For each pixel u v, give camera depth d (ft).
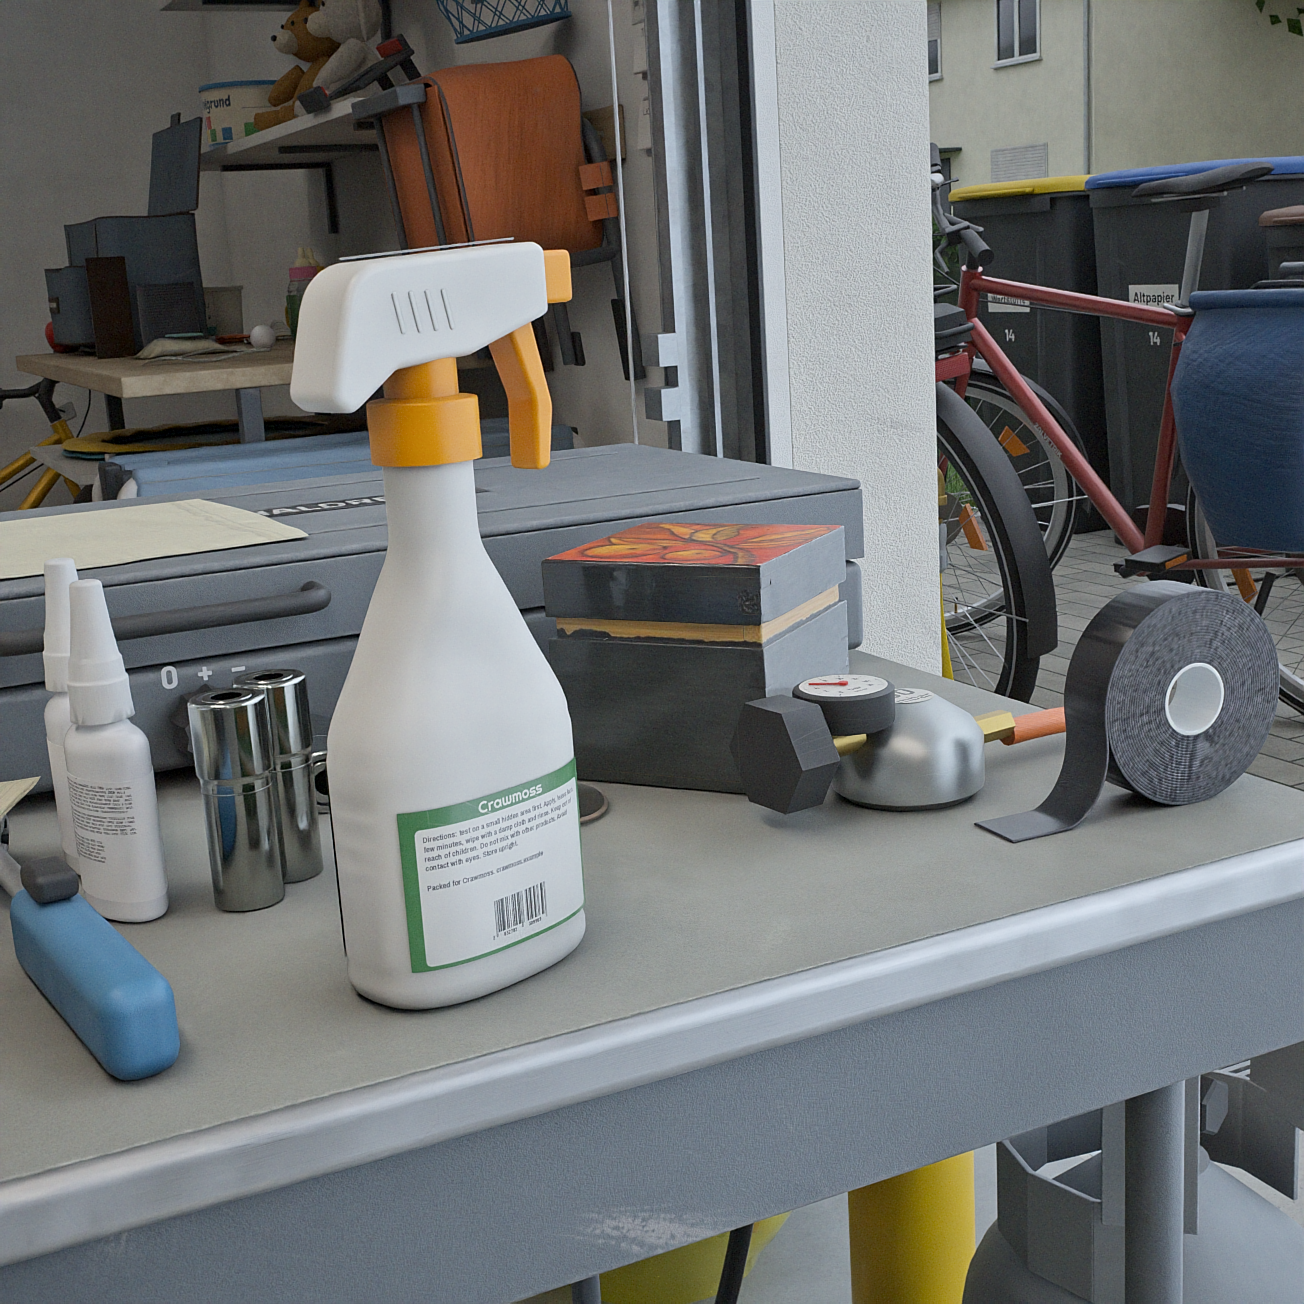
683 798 2.346
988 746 2.500
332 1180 1.604
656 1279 5.249
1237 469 9.420
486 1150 1.670
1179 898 1.962
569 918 1.811
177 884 2.129
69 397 14.001
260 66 12.619
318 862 2.128
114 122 13.789
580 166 7.385
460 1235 1.674
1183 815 2.159
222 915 2.016
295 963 1.862
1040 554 9.044
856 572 2.987
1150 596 2.155
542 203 7.359
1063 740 2.507
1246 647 2.191
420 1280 1.663
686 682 2.341
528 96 7.275
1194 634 2.152
